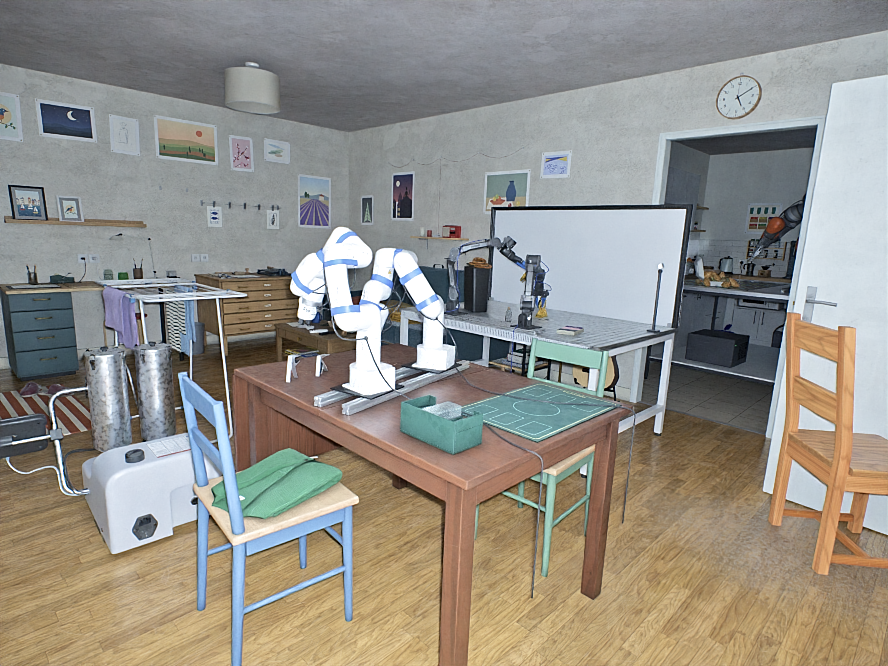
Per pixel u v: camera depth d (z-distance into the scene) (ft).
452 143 17.416
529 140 15.265
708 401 14.195
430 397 4.975
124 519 6.597
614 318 12.126
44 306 13.653
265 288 17.693
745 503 8.663
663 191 12.904
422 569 6.650
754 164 22.475
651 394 14.646
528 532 7.572
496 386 6.360
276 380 6.267
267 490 5.265
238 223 18.793
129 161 16.092
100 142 15.490
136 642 5.327
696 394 14.810
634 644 5.545
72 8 9.943
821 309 8.160
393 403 5.586
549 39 10.590
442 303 6.448
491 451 4.437
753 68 11.104
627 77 12.864
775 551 7.333
